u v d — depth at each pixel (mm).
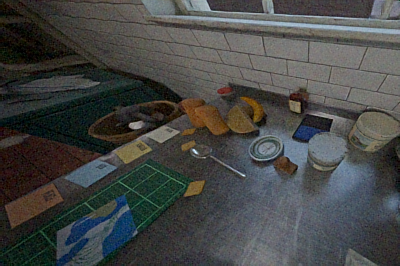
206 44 492
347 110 479
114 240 226
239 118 431
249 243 230
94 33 738
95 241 224
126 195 280
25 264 202
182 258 214
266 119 495
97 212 255
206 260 213
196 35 475
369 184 318
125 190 287
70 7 622
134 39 640
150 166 332
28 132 562
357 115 480
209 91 789
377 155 385
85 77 822
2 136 1266
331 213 269
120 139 563
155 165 335
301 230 246
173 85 915
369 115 365
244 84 605
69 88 691
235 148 387
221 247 225
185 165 340
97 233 232
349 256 220
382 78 356
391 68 328
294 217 261
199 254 218
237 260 214
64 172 1018
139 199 275
